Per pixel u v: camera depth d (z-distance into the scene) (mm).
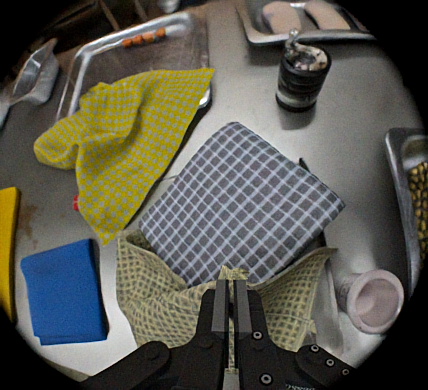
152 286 255
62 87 396
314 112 283
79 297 273
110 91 324
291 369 59
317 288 225
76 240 310
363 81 279
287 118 289
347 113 272
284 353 66
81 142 273
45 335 265
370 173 244
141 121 323
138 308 195
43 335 265
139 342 193
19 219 351
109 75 396
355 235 230
